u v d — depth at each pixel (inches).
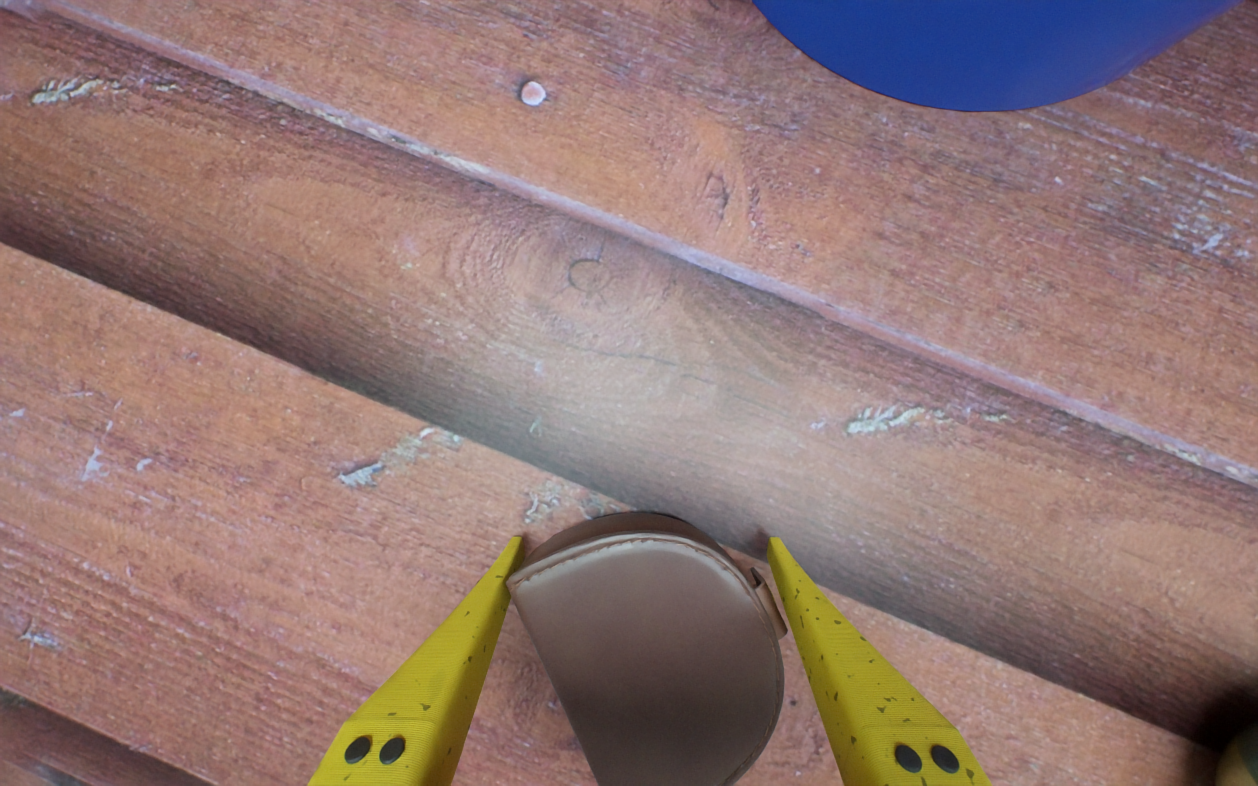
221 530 6.39
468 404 6.41
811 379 6.33
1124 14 4.77
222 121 6.69
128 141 6.71
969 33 5.23
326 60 6.71
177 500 6.43
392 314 6.50
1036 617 6.11
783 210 6.46
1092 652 6.08
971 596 6.14
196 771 6.24
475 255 6.51
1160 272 6.31
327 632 6.29
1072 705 6.05
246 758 6.23
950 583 6.16
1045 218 6.38
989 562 6.16
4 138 6.75
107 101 6.74
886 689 3.78
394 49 6.69
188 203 6.64
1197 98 6.42
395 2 6.73
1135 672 6.05
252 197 6.62
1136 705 6.03
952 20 5.14
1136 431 6.21
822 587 6.19
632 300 6.44
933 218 6.41
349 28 6.72
